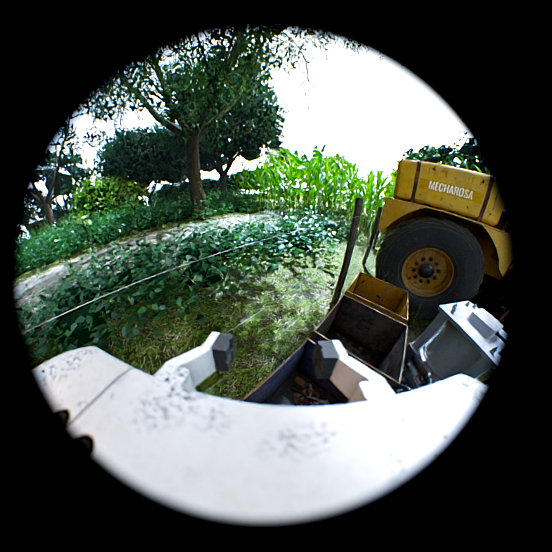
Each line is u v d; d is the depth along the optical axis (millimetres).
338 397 683
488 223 488
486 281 963
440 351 471
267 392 659
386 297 1191
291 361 680
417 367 596
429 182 801
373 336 920
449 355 409
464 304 472
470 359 299
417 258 1243
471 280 721
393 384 451
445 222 825
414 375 549
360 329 998
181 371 50
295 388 787
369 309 895
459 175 560
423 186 860
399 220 1712
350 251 1400
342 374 60
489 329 251
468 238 679
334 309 942
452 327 437
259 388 521
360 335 1012
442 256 1001
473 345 280
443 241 886
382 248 1487
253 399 546
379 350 902
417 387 497
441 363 443
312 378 822
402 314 887
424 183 841
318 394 734
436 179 739
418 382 512
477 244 624
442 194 749
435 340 541
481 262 619
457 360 360
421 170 810
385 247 1426
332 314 967
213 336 79
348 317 1056
